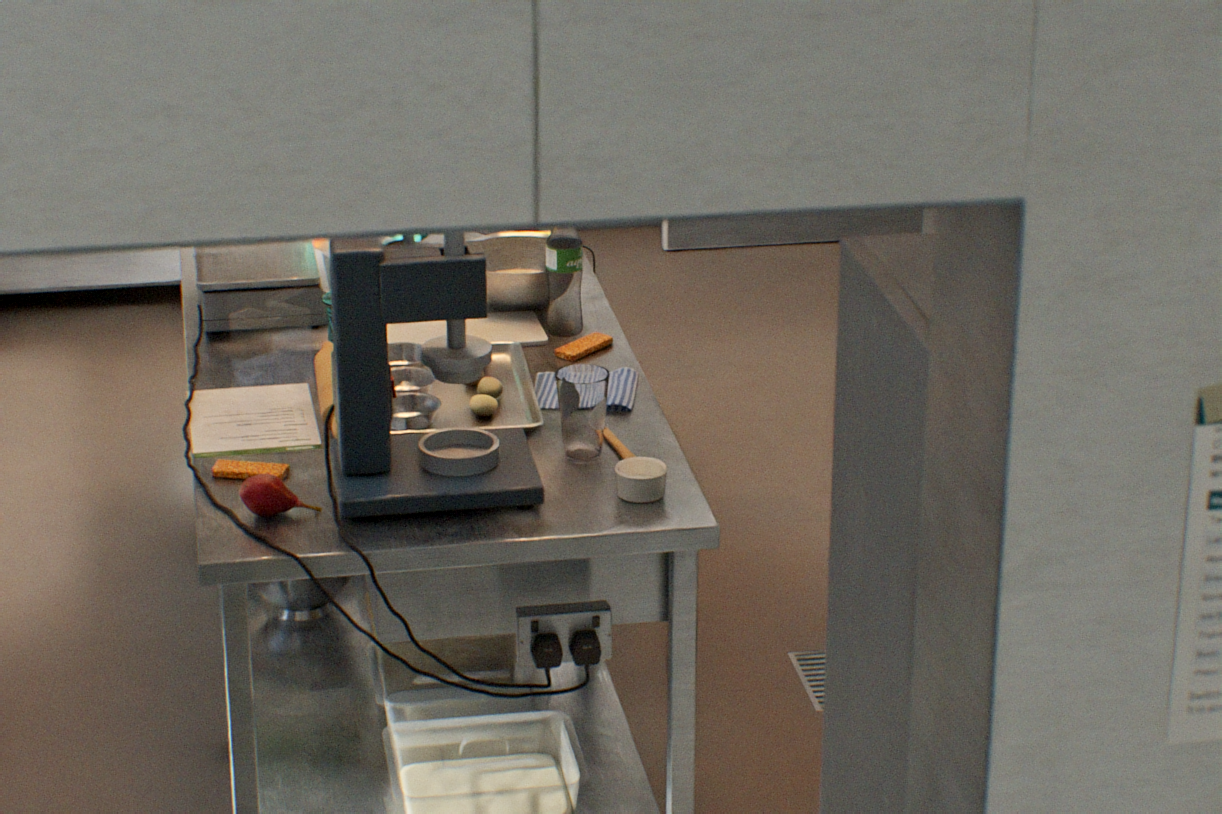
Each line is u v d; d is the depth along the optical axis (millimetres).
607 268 7888
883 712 2524
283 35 1738
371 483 4113
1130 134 1869
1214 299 1931
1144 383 1948
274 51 1741
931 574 2165
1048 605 2007
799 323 7456
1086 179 1877
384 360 4069
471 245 4087
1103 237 1897
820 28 1800
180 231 1777
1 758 5189
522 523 4083
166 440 6668
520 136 1792
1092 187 1880
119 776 5125
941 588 2139
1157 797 2093
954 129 1845
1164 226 1902
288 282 4804
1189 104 1868
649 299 7638
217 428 4429
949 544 2107
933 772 2199
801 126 1825
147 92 1737
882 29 1808
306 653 5174
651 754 5207
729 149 1822
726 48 1794
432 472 4152
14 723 5318
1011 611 2004
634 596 4186
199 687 5460
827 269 7882
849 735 2665
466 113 1780
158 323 7449
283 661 5143
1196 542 2006
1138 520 1992
